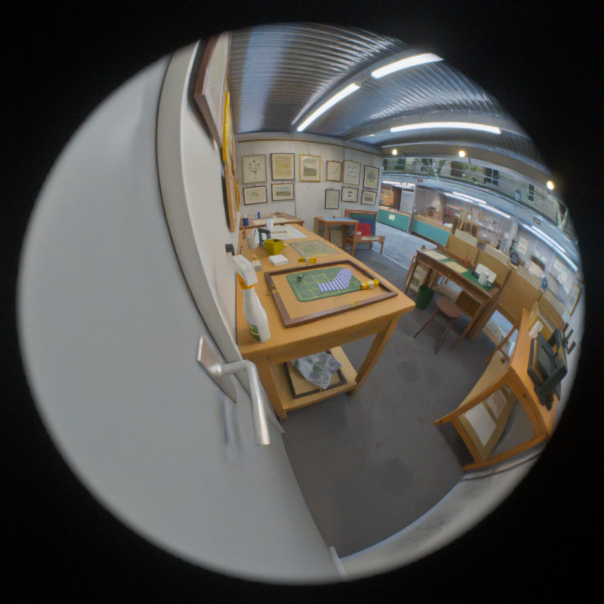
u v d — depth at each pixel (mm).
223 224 572
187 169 177
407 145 1705
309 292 619
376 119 1133
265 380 560
